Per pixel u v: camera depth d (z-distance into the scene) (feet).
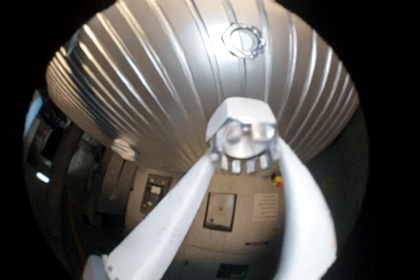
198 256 1.566
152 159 1.763
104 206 3.120
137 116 0.724
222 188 2.248
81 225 2.883
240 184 2.145
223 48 0.232
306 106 0.294
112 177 3.865
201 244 1.725
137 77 0.391
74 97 0.365
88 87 0.346
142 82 0.428
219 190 2.249
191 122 0.731
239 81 0.367
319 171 1.291
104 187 3.337
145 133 0.965
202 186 0.190
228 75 0.354
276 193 1.716
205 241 1.743
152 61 0.310
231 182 2.241
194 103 0.560
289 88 0.277
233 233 1.660
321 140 0.413
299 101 0.318
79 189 8.203
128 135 1.055
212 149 0.168
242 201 1.949
